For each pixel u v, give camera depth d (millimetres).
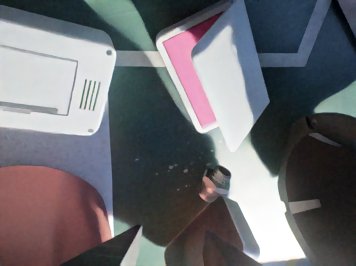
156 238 418
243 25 256
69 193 296
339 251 365
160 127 319
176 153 343
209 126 318
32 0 232
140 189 361
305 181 383
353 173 375
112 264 102
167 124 319
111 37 258
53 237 254
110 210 368
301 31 294
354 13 277
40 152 303
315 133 326
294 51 304
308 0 279
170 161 348
